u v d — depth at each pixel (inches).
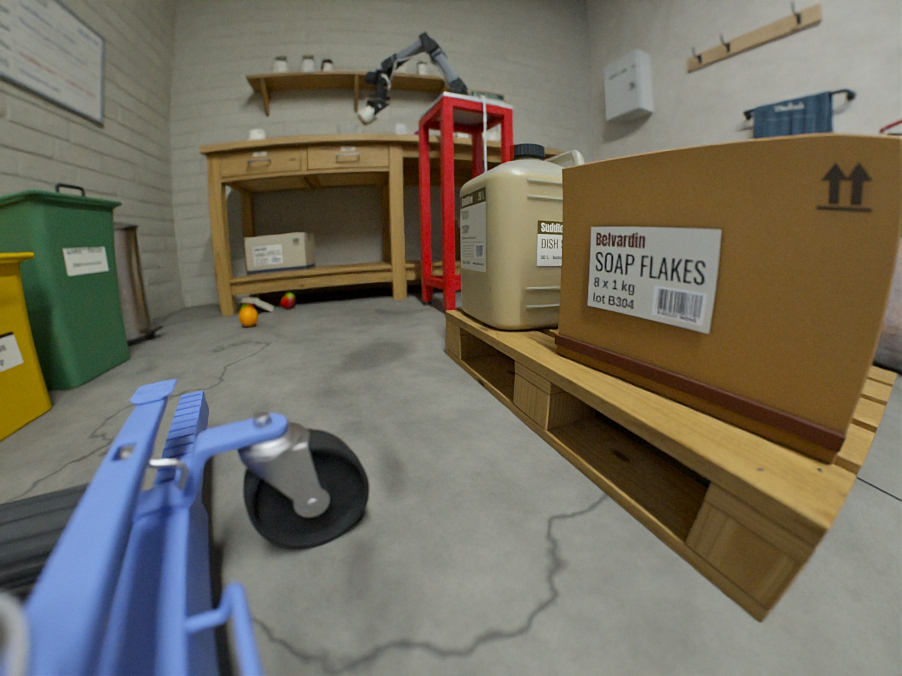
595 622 8.29
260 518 10.18
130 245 37.85
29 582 4.76
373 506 13.93
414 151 63.01
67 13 23.72
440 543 11.98
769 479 7.72
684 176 11.09
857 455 7.69
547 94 88.98
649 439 11.75
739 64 46.87
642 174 12.75
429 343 38.67
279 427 9.90
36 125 24.39
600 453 16.37
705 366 11.81
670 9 56.38
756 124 45.92
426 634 8.24
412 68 75.75
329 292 86.10
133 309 39.37
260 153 52.91
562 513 13.34
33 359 17.46
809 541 5.92
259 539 11.33
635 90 70.18
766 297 9.26
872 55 25.58
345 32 67.23
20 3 17.18
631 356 15.17
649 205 12.84
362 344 38.61
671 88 64.98
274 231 77.94
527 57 83.51
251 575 9.60
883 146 5.11
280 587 9.35
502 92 85.01
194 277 73.79
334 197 80.53
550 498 14.33
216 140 65.86
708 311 11.30
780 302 8.84
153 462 7.17
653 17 61.76
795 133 39.56
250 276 62.20
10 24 16.98
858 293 6.55
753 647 6.19
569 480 15.47
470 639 8.09
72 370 23.29
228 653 6.65
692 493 12.60
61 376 22.61
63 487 11.36
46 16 20.91
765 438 9.77
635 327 14.71
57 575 3.01
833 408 7.51
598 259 15.85
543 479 15.69
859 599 6.23
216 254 55.40
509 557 11.24
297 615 8.41
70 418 18.15
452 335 32.20
